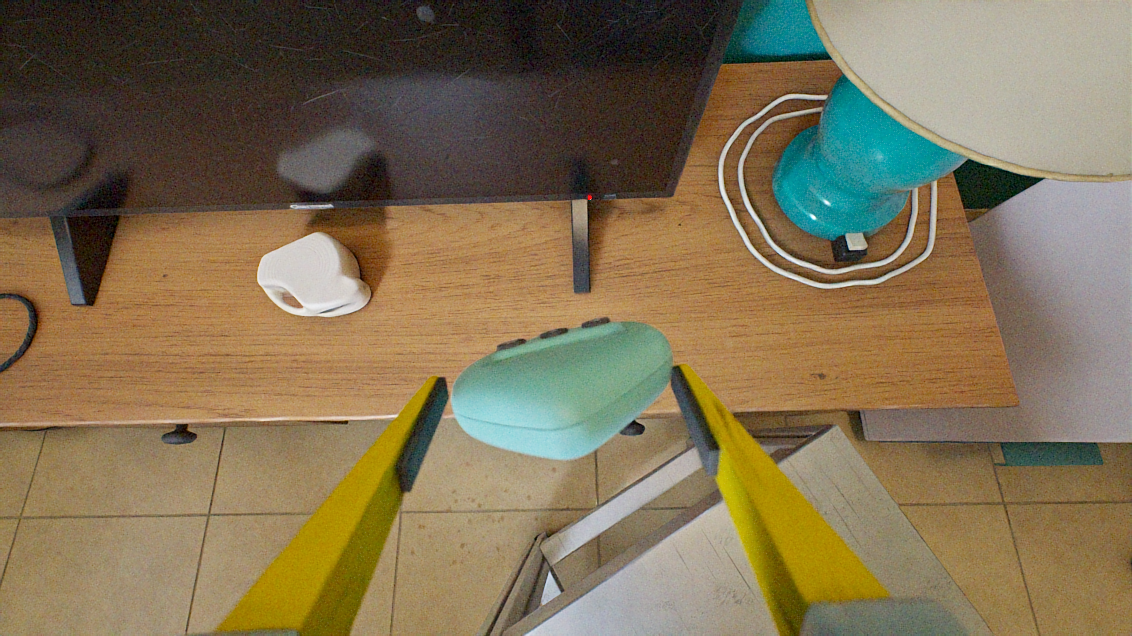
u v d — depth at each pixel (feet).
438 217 1.629
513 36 0.855
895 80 0.785
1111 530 2.786
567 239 1.588
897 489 2.889
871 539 1.258
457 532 2.898
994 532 2.803
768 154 1.659
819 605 0.169
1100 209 1.500
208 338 1.527
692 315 1.497
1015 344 1.807
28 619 2.834
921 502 2.863
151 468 3.069
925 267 1.518
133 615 2.821
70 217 1.507
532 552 2.368
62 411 1.472
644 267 1.550
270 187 1.343
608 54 0.899
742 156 1.643
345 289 1.432
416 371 1.473
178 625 2.798
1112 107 0.658
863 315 1.479
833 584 0.181
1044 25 0.623
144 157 1.193
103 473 3.070
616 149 1.196
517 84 0.971
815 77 1.749
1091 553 2.754
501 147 1.179
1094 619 2.658
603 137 1.147
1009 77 0.682
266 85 0.961
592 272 1.551
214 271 1.596
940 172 1.170
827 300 1.497
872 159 1.183
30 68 0.907
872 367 1.431
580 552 2.843
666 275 1.539
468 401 0.336
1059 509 2.827
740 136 1.685
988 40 0.669
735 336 1.472
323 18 0.811
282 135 1.118
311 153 1.189
